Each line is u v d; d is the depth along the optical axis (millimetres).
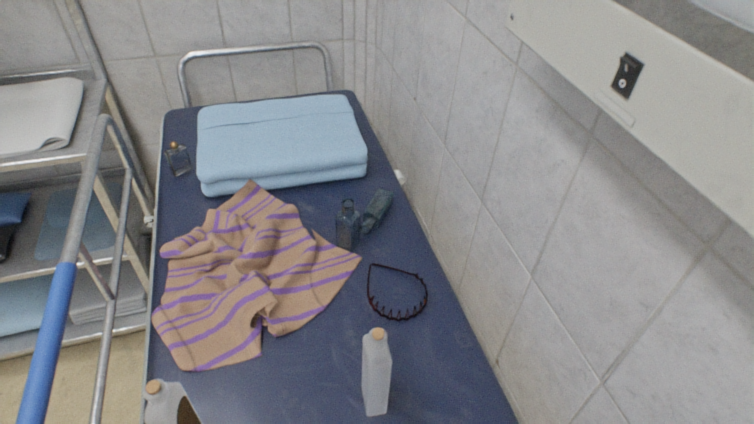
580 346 721
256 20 1395
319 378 780
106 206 1216
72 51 1311
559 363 787
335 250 980
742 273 449
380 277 936
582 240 672
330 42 1506
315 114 1204
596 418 713
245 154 1076
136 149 1567
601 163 609
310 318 860
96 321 1573
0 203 1410
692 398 532
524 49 729
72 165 1541
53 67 1326
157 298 884
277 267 944
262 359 800
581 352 724
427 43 1099
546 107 701
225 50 1380
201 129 1149
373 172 1178
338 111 1217
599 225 632
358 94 1647
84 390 1563
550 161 714
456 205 1097
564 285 734
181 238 935
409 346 827
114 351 1669
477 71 888
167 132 1276
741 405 474
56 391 1558
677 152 397
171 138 1255
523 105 759
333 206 1082
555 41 525
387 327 855
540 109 716
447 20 975
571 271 710
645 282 570
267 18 1400
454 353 820
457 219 1106
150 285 976
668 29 387
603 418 696
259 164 1058
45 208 1475
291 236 996
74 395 1550
